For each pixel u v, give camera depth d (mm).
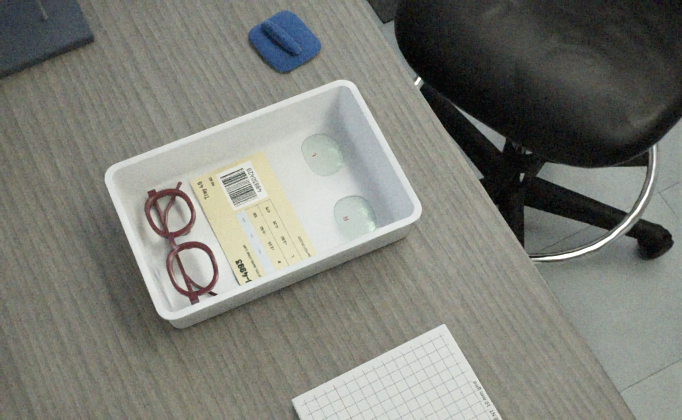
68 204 1037
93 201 1038
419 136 1072
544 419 939
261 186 1040
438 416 932
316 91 1035
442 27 1460
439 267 1006
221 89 1098
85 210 1034
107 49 1121
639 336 1938
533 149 1424
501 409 943
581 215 1944
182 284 995
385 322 980
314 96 1034
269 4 1148
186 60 1115
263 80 1103
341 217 1027
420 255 1011
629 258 2009
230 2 1149
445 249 1014
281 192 1038
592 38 1443
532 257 1725
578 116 1396
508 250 1014
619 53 1431
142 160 1000
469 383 945
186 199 1017
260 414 941
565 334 975
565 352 967
